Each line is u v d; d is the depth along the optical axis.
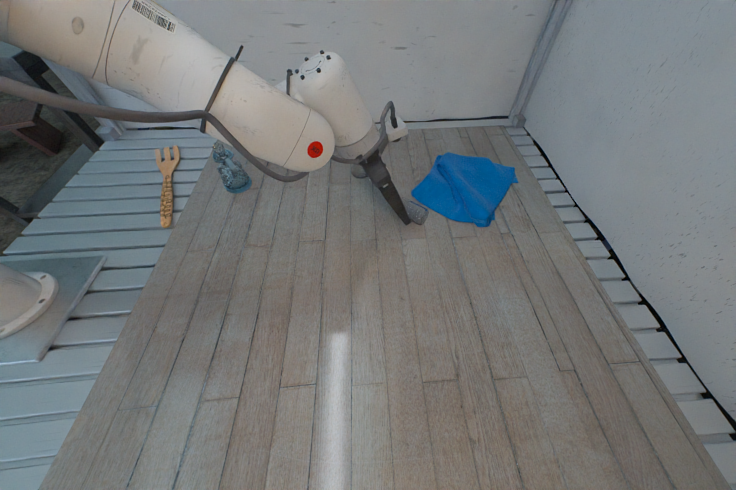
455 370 0.441
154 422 0.400
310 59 0.370
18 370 0.443
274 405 0.411
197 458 0.376
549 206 0.659
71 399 0.419
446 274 0.546
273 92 0.278
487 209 0.610
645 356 0.457
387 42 0.715
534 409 0.410
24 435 0.394
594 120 0.611
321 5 0.650
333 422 0.399
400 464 0.372
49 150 1.952
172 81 0.252
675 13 0.451
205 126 0.273
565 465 0.373
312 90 0.350
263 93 0.273
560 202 0.670
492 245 0.589
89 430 0.395
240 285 0.529
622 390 0.427
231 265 0.555
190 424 0.398
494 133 0.843
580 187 0.654
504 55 0.763
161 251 0.577
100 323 0.487
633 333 0.493
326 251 0.577
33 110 1.884
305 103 0.373
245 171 0.728
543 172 0.737
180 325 0.482
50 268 0.541
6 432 0.397
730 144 0.396
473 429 0.395
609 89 0.572
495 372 0.440
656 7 0.480
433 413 0.406
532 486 0.360
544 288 0.529
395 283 0.533
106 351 0.459
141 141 0.805
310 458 0.375
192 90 0.255
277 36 0.690
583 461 0.376
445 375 0.436
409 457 0.376
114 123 0.802
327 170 0.734
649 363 0.451
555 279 0.541
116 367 0.443
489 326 0.484
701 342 0.437
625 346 0.466
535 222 0.629
